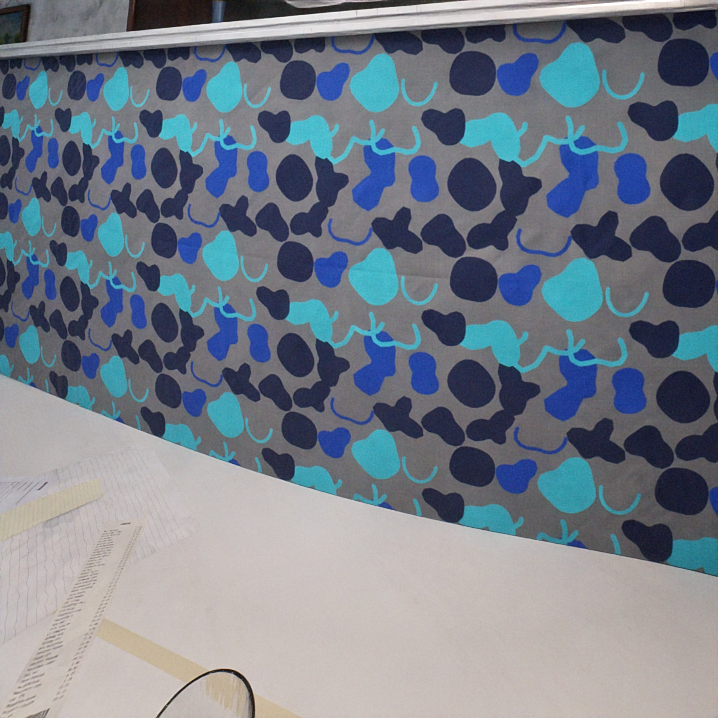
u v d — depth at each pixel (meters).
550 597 0.508
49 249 0.972
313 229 0.784
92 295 0.912
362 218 0.762
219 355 0.799
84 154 0.974
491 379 0.662
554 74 0.712
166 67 0.933
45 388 0.919
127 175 0.925
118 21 1.746
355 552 0.577
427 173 0.744
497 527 0.616
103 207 0.934
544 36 0.725
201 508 0.641
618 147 0.669
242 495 0.678
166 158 0.899
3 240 1.029
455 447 0.657
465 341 0.683
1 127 1.089
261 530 0.608
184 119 0.899
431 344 0.697
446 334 0.693
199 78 0.903
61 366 0.913
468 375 0.673
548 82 0.713
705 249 0.610
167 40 0.905
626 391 0.605
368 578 0.536
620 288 0.635
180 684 0.429
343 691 0.421
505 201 0.703
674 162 0.643
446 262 0.712
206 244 0.842
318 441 0.720
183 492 0.672
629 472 0.581
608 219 0.656
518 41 0.736
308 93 0.826
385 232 0.748
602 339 0.629
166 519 0.614
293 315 0.770
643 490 0.570
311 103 0.822
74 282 0.933
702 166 0.630
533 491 0.612
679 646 0.455
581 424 0.613
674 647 0.454
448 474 0.652
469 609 0.496
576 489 0.596
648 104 0.666
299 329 0.763
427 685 0.425
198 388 0.802
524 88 0.722
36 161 1.025
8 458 0.714
